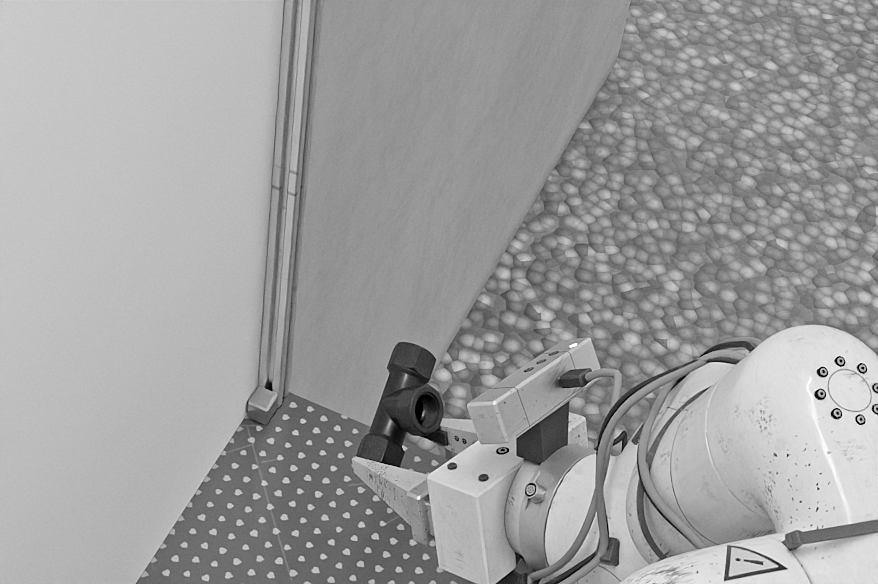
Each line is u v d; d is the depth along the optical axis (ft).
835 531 2.325
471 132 7.168
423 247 7.075
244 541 4.080
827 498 2.368
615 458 3.231
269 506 4.161
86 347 3.187
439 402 3.617
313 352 6.033
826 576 2.299
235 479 4.205
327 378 6.345
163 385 3.671
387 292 6.758
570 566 3.168
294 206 3.919
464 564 3.324
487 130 7.448
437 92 6.398
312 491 4.209
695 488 2.659
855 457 2.371
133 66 2.957
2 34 2.479
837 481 2.366
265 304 4.158
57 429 3.188
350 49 5.217
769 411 2.438
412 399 3.566
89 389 3.273
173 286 3.521
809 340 2.471
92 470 3.437
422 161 6.551
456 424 3.632
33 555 3.289
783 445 2.417
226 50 3.352
